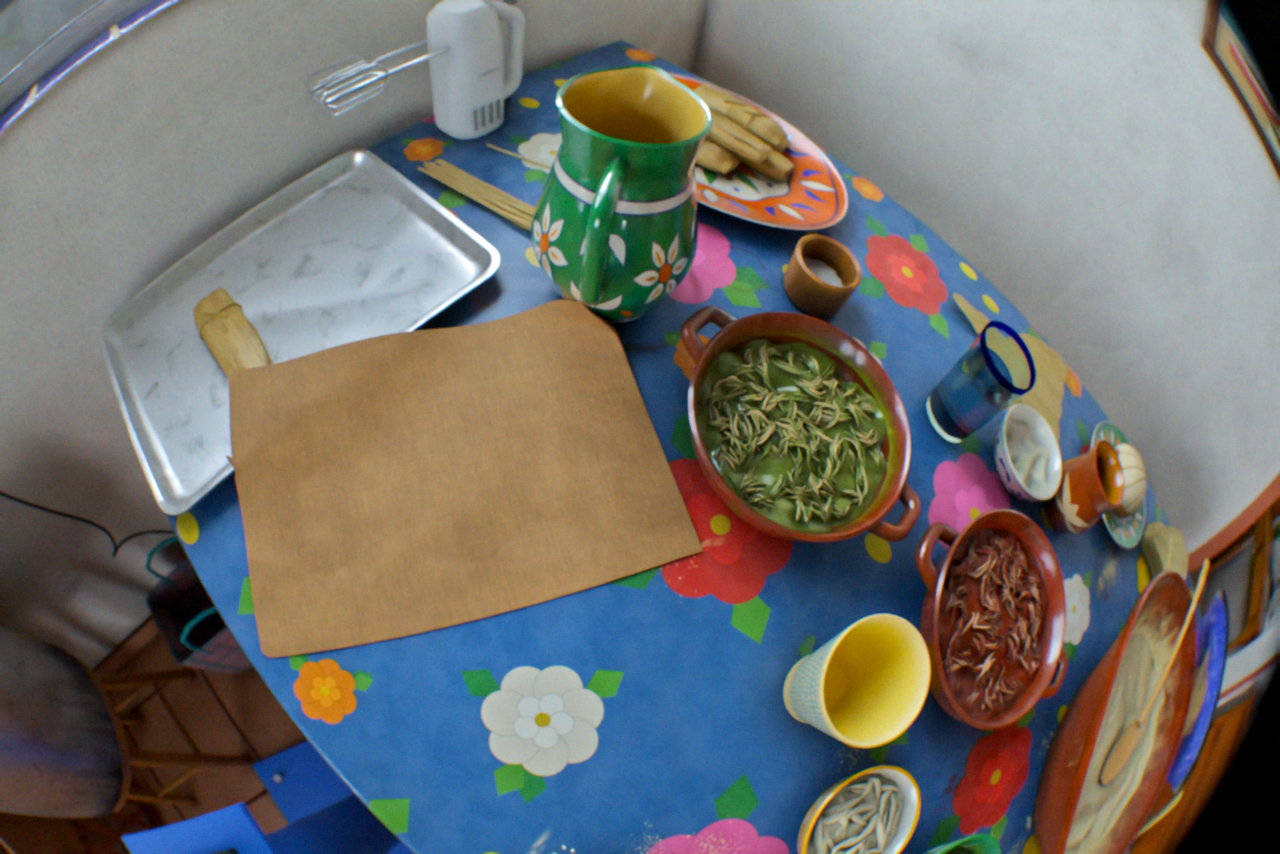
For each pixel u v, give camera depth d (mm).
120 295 528
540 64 817
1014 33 513
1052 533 413
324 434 436
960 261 607
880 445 423
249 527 399
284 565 389
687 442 460
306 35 504
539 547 411
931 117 778
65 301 458
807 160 644
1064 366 521
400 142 651
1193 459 488
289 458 423
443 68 564
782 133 625
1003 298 582
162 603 835
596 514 426
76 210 409
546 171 625
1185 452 513
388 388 462
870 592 395
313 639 362
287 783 843
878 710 294
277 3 443
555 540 414
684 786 321
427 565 399
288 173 630
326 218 576
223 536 397
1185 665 182
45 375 478
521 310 521
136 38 340
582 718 348
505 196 590
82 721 428
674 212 396
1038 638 324
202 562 384
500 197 589
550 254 441
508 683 360
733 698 355
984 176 758
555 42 801
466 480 434
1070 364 779
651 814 309
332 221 573
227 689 943
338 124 636
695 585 400
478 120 627
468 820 303
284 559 391
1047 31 448
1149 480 643
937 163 830
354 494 423
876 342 525
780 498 396
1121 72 348
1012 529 369
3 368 408
